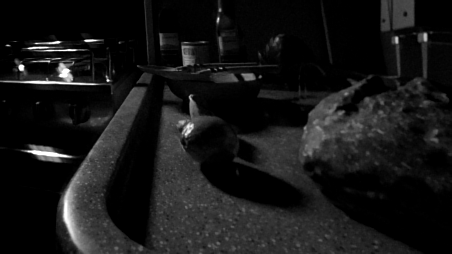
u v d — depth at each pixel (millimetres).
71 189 175
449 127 159
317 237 165
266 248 158
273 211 190
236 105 433
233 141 246
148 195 213
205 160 241
